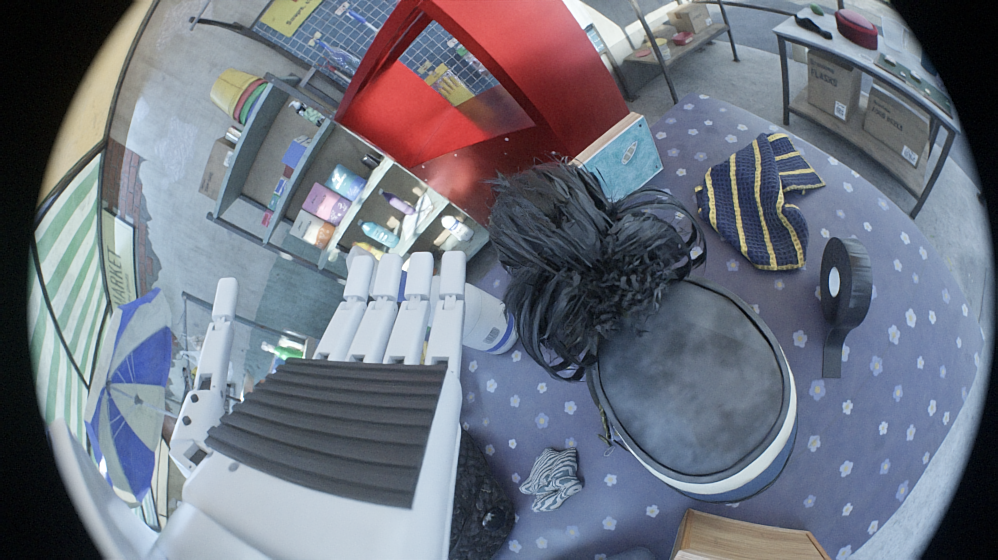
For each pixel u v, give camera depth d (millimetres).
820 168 171
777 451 97
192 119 534
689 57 1255
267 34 488
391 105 881
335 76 848
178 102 397
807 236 170
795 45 528
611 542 208
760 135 212
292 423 56
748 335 126
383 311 134
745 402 113
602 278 111
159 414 849
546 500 253
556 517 258
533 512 277
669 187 323
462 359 453
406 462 52
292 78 696
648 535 190
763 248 214
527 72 429
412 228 1428
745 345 125
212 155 622
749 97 892
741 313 133
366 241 1628
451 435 76
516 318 139
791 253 185
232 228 866
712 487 111
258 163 958
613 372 179
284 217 1238
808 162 185
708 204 260
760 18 809
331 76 841
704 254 138
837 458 97
